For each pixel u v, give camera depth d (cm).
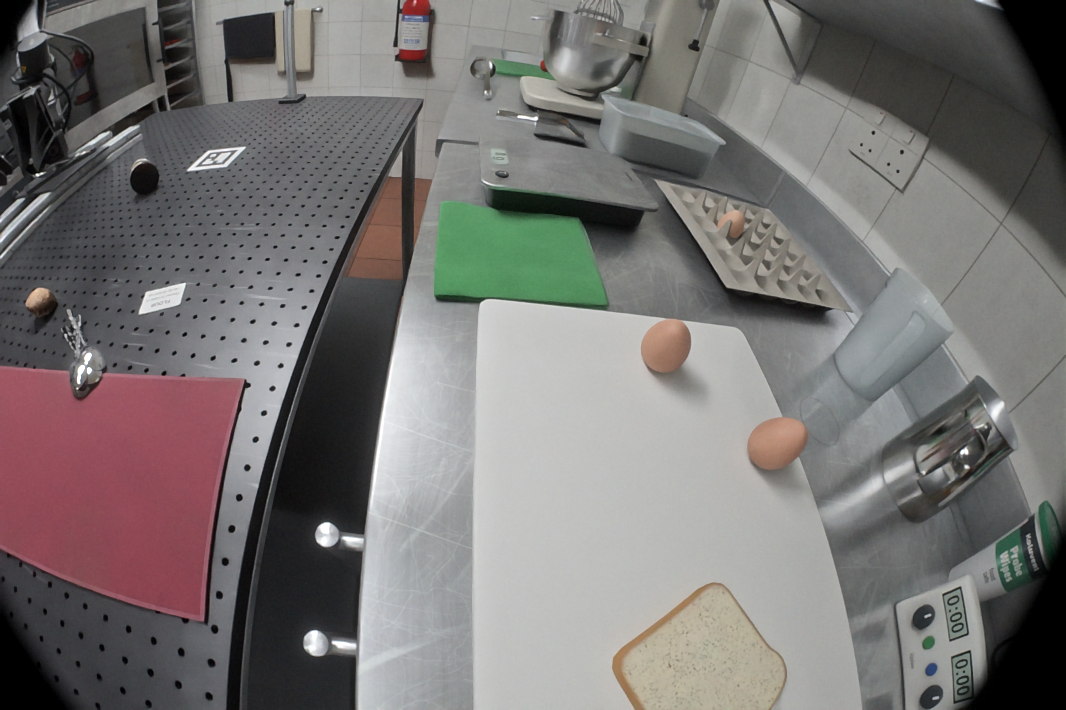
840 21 42.8
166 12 122.4
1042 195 16.8
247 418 27.4
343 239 44.9
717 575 21.9
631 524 24.0
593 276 42.5
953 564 22.3
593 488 25.5
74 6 46.4
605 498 25.1
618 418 29.9
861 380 41.3
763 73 73.9
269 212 46.8
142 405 24.7
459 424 28.7
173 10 123.4
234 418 26.7
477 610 19.0
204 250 39.7
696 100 105.9
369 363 110.7
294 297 37.2
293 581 66.9
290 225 45.9
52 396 21.4
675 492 26.1
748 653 17.0
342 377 105.6
